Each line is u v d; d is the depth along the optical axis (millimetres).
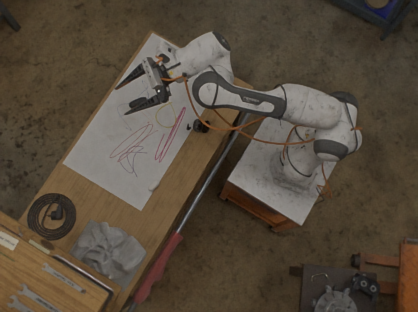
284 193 1933
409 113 2752
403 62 2835
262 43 2829
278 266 2496
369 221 2578
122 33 2808
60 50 2763
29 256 1137
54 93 2693
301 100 1193
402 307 1941
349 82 2787
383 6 2721
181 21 2845
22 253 1139
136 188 1731
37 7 2829
